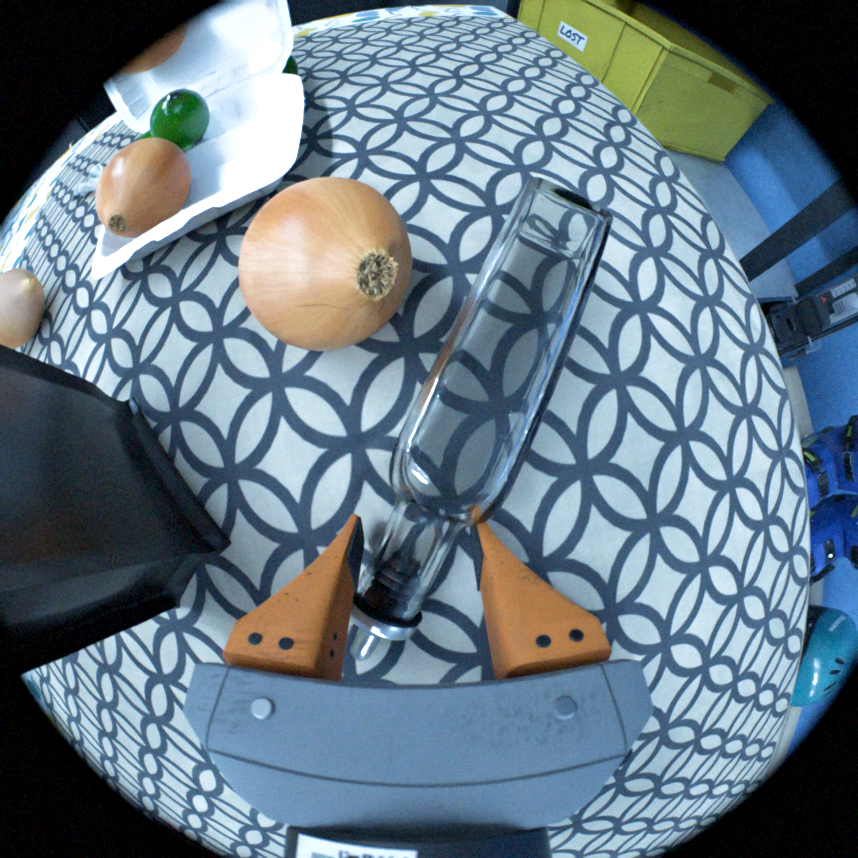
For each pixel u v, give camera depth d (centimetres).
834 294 27.0
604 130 21.4
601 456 17.3
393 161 19.8
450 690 6.5
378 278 11.6
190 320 17.9
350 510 16.7
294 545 16.3
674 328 18.5
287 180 19.5
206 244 18.7
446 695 6.4
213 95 17.2
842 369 39.0
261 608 9.2
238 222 19.0
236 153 19.0
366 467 17.0
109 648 14.5
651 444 17.4
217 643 15.3
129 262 18.6
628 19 22.5
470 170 19.8
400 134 20.3
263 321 12.6
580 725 5.3
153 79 13.0
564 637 8.2
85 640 7.6
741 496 17.1
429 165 19.8
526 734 5.3
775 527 16.8
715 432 17.6
